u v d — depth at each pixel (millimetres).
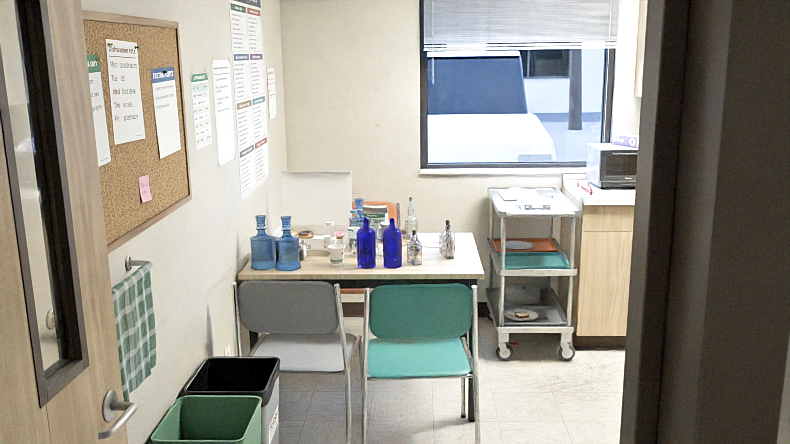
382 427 3384
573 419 3433
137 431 2147
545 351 4212
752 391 429
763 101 391
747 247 409
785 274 412
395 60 4427
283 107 4483
